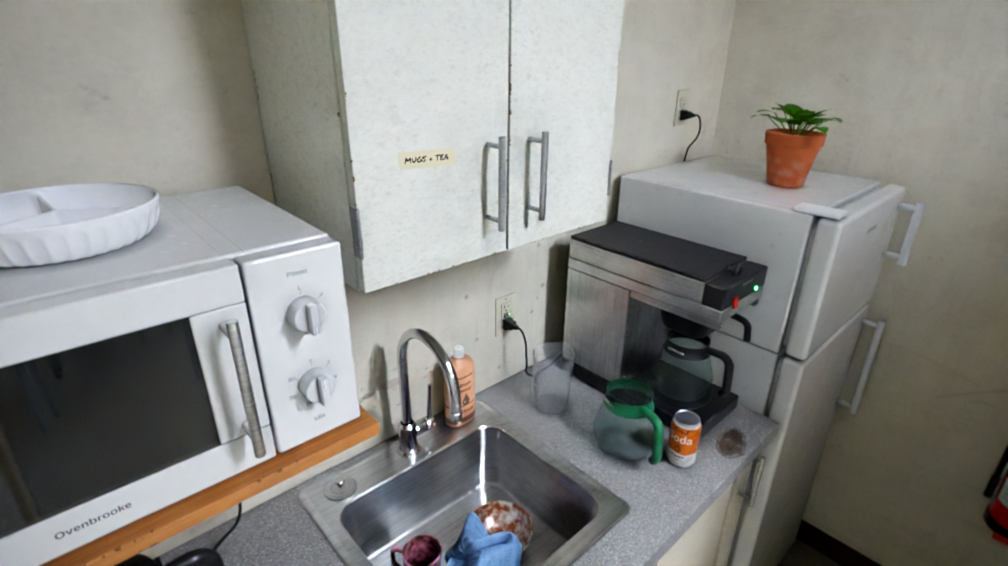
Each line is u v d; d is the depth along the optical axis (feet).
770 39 5.682
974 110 4.638
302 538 3.371
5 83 2.196
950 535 5.641
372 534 3.852
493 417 4.496
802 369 4.352
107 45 2.378
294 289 1.973
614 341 4.559
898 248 5.317
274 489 3.677
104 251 1.840
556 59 2.878
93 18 2.320
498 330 4.756
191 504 1.963
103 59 2.383
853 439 6.125
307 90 2.371
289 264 1.930
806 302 4.169
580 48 2.978
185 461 1.890
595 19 2.990
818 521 6.704
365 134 2.256
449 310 4.297
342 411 2.291
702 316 3.860
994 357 4.980
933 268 5.148
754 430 4.400
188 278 1.714
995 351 4.963
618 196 5.430
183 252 1.890
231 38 2.695
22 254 1.680
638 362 4.777
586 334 4.788
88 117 2.408
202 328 1.790
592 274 4.546
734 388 4.837
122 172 2.555
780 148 4.644
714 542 4.817
